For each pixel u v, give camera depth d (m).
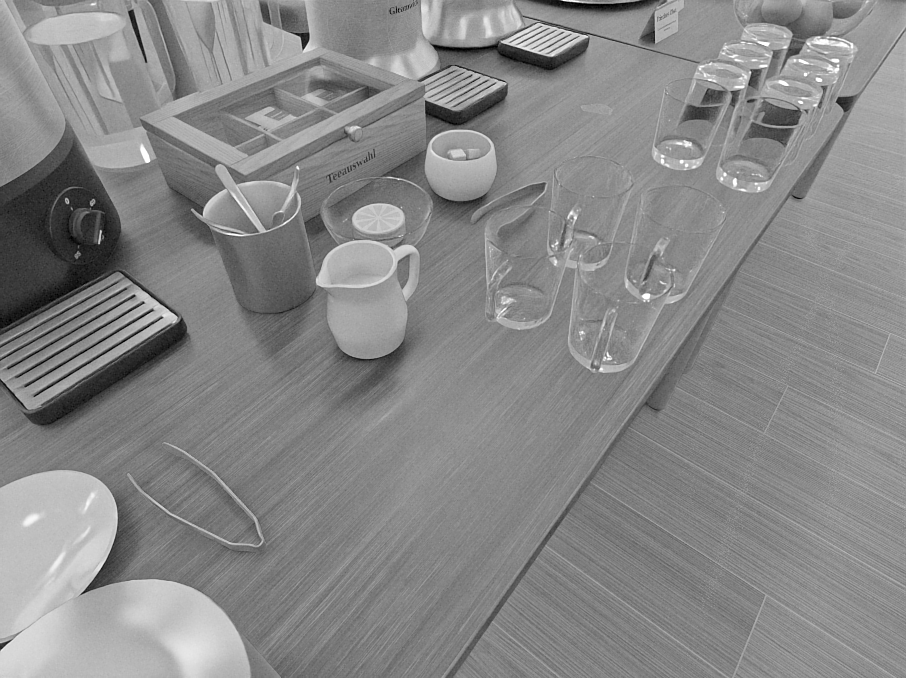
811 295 1.672
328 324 0.489
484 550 0.388
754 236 0.631
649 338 0.524
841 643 1.033
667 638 1.037
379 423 0.458
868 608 1.075
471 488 0.419
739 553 1.145
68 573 0.365
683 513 1.203
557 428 0.456
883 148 2.266
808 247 1.827
